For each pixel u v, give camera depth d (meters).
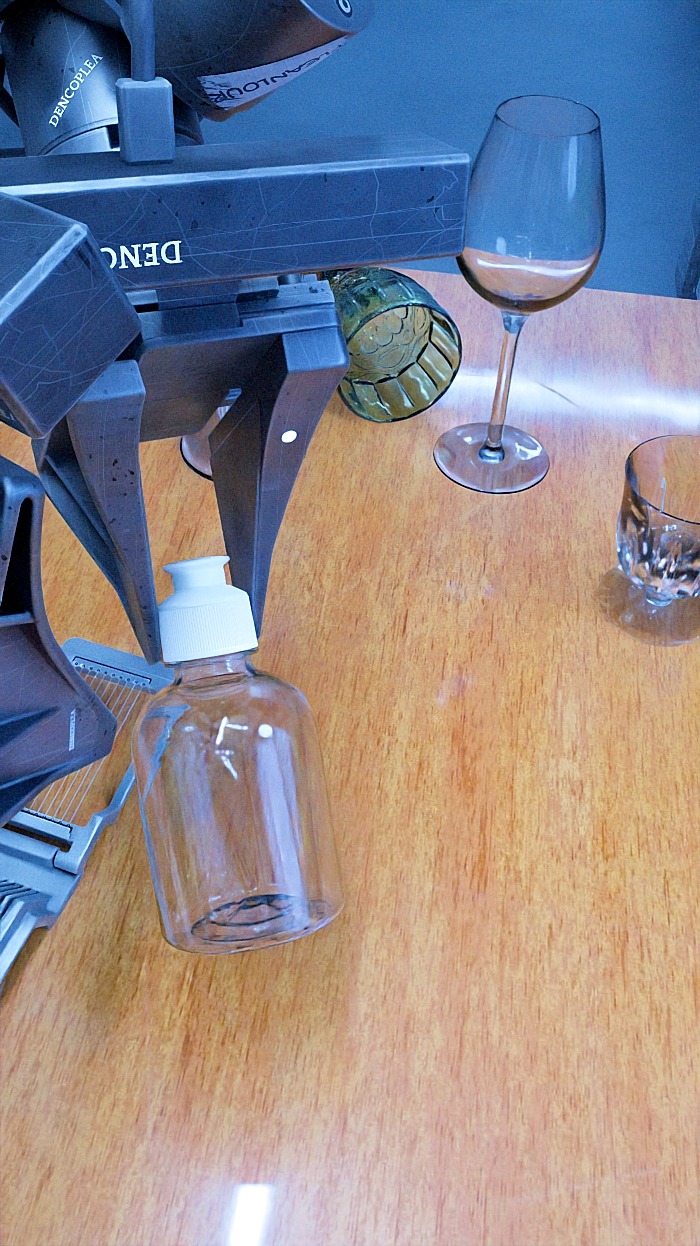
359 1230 0.412
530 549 0.679
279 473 0.366
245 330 0.321
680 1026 0.472
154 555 0.660
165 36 0.318
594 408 0.785
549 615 0.640
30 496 0.244
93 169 0.261
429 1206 0.419
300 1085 0.448
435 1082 0.451
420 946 0.493
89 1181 0.419
